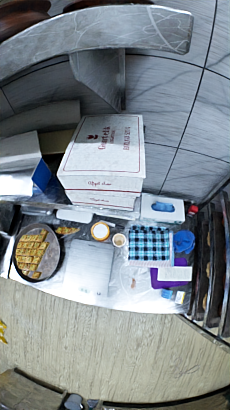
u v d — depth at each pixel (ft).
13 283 4.718
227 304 1.226
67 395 2.792
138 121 0.812
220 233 1.954
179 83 0.691
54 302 4.461
